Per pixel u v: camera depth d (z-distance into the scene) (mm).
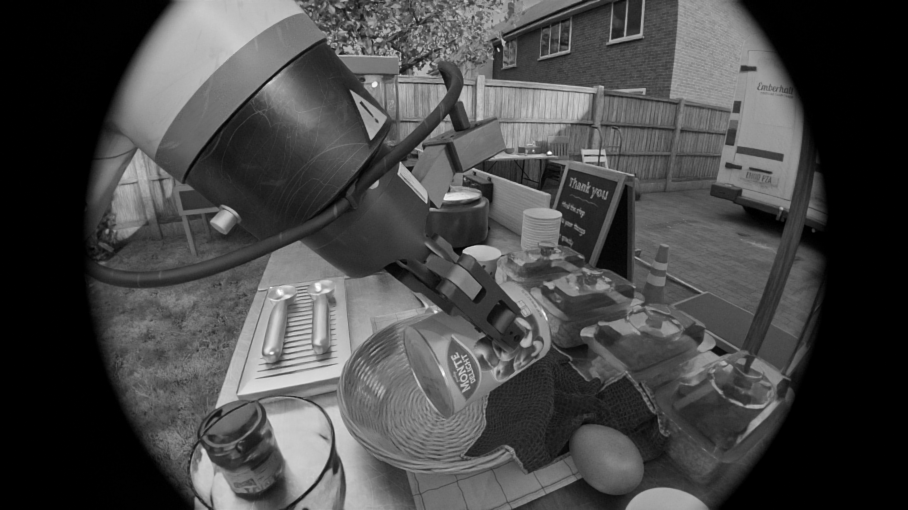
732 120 3881
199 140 114
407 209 176
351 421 299
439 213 821
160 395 1318
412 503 284
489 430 349
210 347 1713
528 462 280
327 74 136
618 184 1679
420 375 265
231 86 110
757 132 3601
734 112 3833
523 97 4319
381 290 669
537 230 714
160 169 3134
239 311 2027
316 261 802
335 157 137
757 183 3708
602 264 2181
